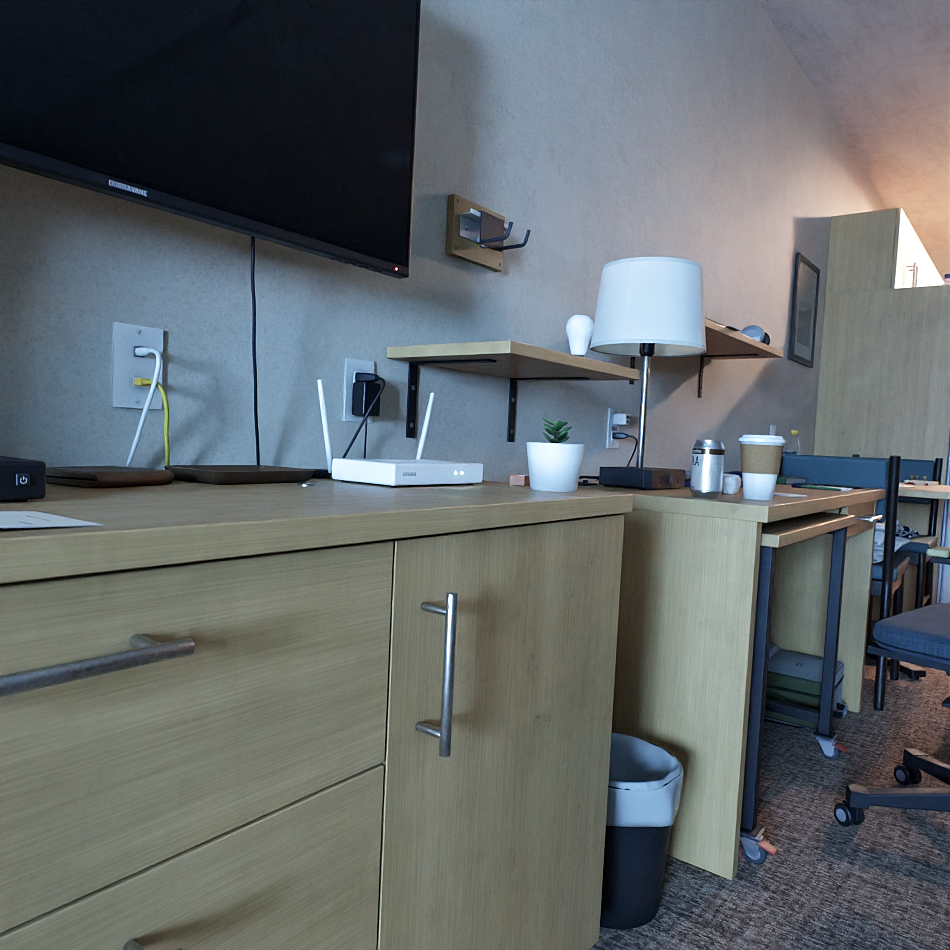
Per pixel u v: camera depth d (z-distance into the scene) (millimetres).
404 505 768
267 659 617
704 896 1410
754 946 1274
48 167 792
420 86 1433
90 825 509
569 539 999
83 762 502
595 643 1081
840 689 2402
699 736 1501
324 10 1060
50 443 950
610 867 1284
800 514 1596
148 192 879
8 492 618
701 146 2529
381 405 1414
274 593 618
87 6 809
